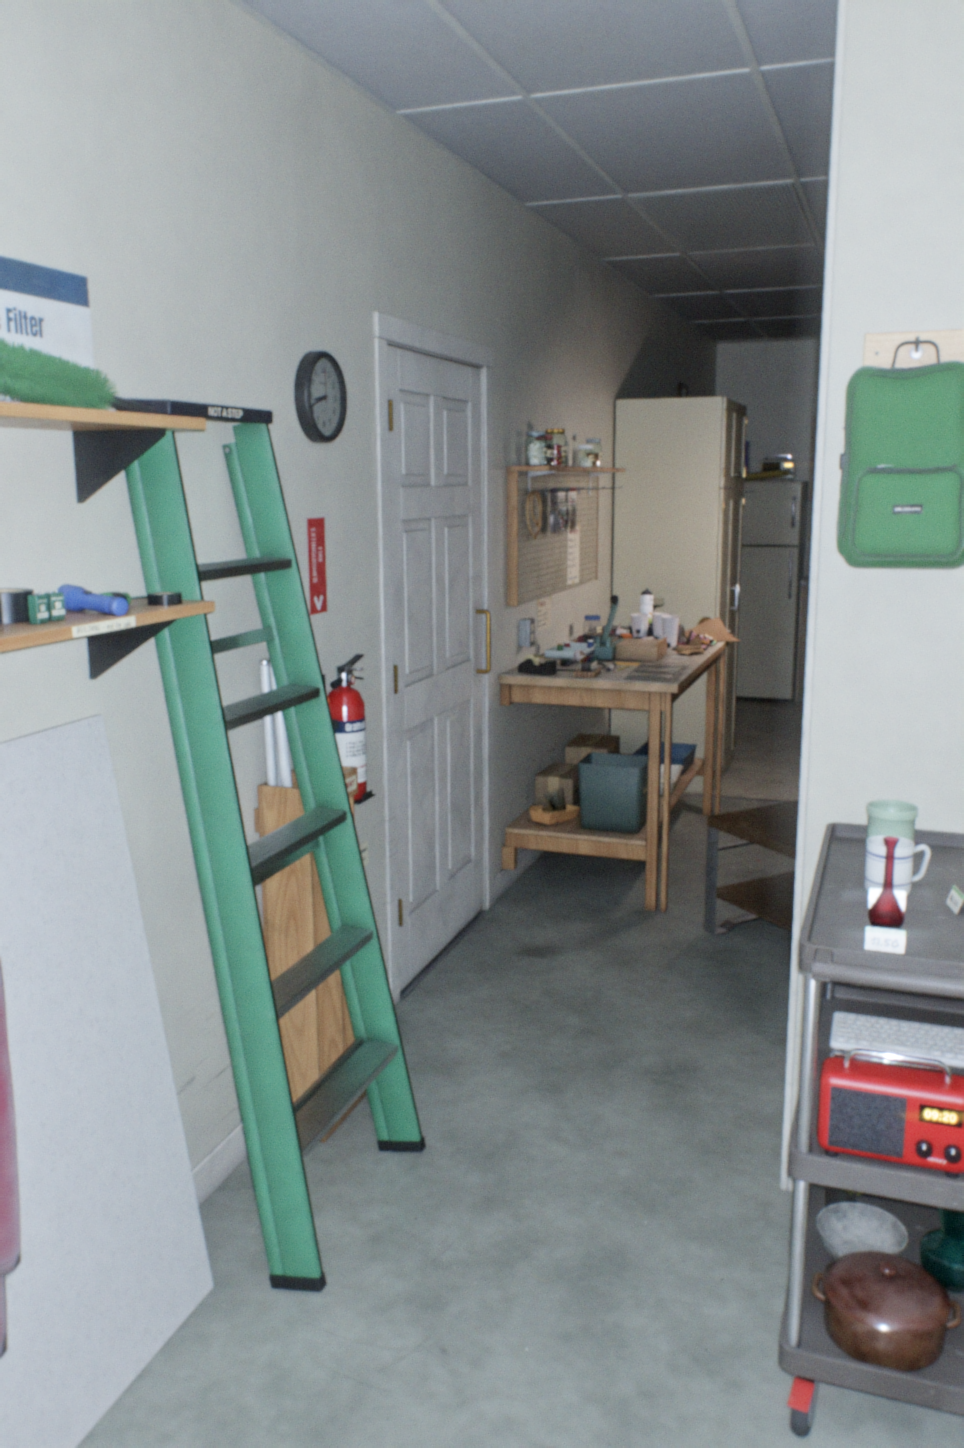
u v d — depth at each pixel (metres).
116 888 2.262
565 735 5.565
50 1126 2.045
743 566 8.634
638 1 2.585
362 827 3.465
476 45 2.824
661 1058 3.399
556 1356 2.246
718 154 3.807
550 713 5.297
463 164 3.881
